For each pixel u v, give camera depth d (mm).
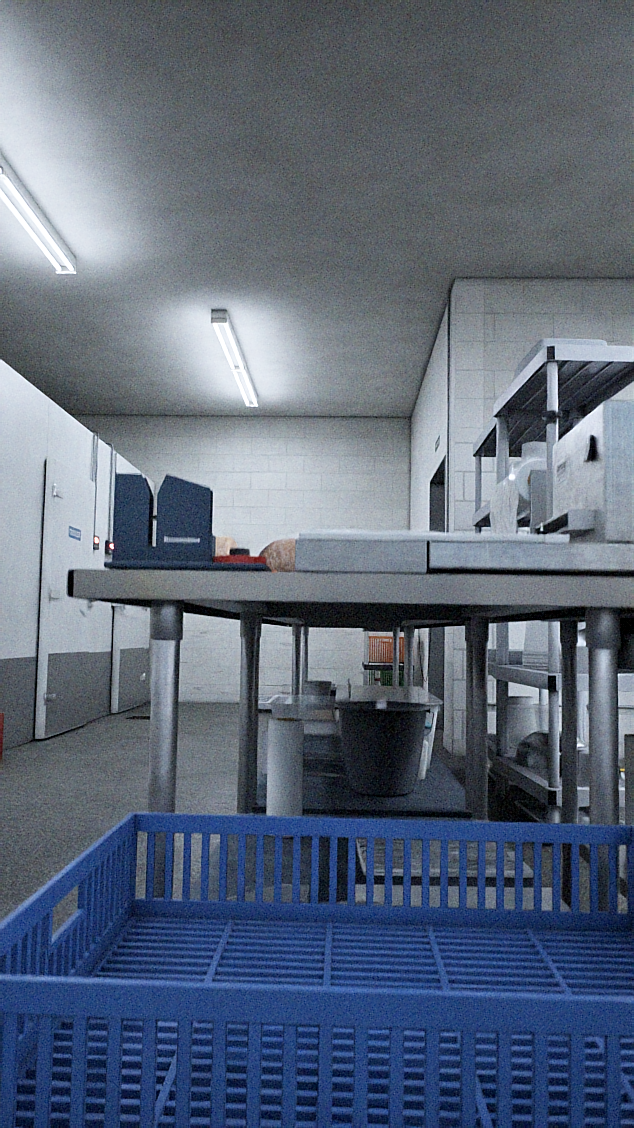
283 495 9671
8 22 3490
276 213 5038
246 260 5682
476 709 2301
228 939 1023
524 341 5846
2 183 4632
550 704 3285
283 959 971
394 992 569
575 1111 559
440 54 3635
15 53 3678
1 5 3396
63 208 5025
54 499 6147
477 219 5066
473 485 5778
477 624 2314
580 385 3845
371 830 1097
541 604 1183
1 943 675
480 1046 768
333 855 1097
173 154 4435
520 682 3644
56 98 3985
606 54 3616
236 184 4720
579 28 3465
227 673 9540
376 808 2425
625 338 5822
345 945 1013
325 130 4199
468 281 5893
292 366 7921
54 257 5542
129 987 575
